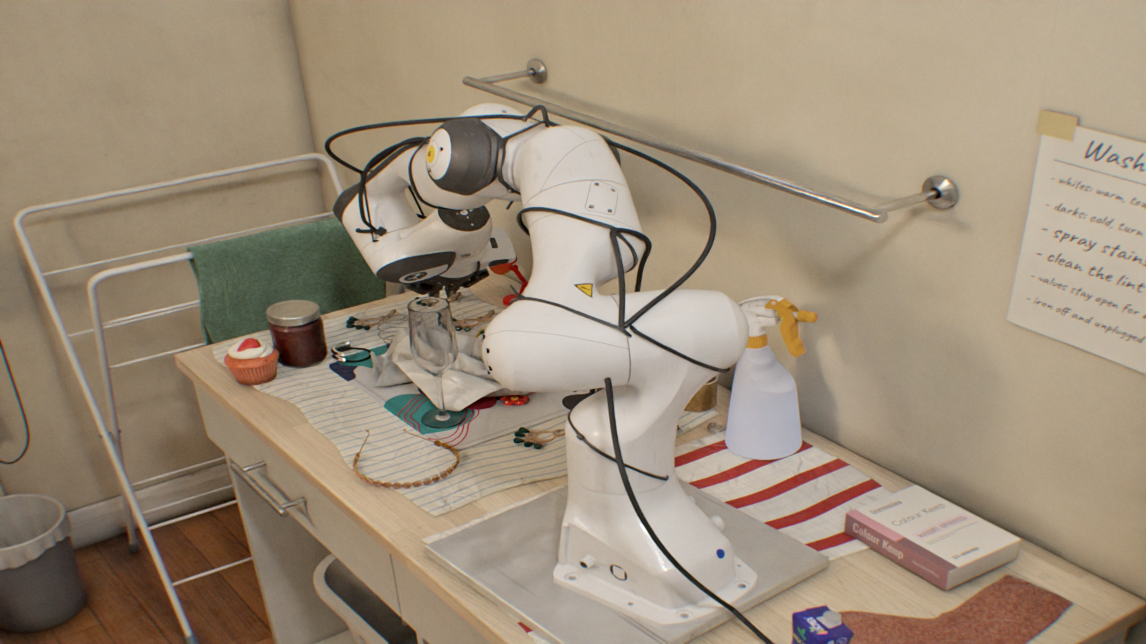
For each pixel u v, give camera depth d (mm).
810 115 1506
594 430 1321
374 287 2301
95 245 2546
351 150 2566
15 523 2617
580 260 1281
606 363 1249
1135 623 1415
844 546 1488
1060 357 1353
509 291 2185
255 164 2512
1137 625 1413
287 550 2289
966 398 1485
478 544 1488
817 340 1655
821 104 1485
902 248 1473
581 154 1348
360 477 1647
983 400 1465
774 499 1583
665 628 1339
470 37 2040
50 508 2590
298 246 2182
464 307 2129
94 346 2646
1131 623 1382
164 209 2590
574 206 1314
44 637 2556
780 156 1575
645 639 1326
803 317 1545
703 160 1511
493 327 1262
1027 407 1417
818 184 1541
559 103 1913
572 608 1375
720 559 1368
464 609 1418
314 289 2235
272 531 2250
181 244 2453
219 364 1968
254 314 2195
